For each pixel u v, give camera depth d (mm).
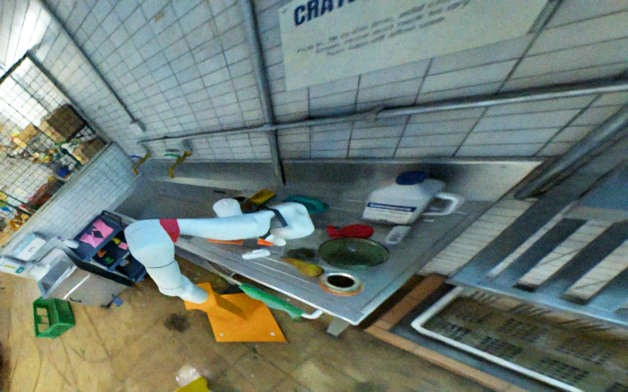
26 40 1048
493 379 760
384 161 629
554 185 478
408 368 924
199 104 828
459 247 783
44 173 3750
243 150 930
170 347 1572
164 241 389
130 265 2031
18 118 2457
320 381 1049
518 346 787
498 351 804
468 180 554
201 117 886
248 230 412
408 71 446
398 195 558
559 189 442
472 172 533
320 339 1136
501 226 633
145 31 676
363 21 414
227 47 590
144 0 595
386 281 604
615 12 290
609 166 408
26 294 3370
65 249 1897
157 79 827
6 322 3218
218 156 1067
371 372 975
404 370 927
